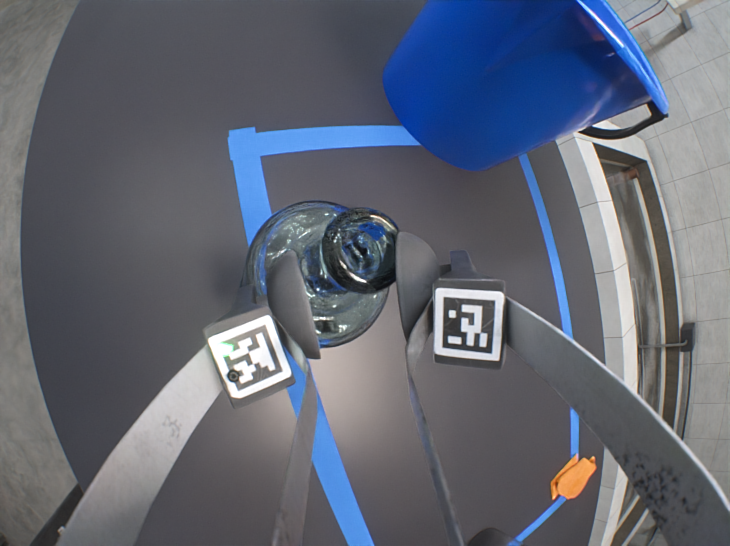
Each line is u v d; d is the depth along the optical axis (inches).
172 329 9.57
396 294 12.83
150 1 9.82
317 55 13.00
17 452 19.77
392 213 13.25
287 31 12.59
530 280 16.06
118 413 8.28
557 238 17.67
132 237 9.34
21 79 23.50
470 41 8.50
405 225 13.41
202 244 10.32
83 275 8.42
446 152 13.99
